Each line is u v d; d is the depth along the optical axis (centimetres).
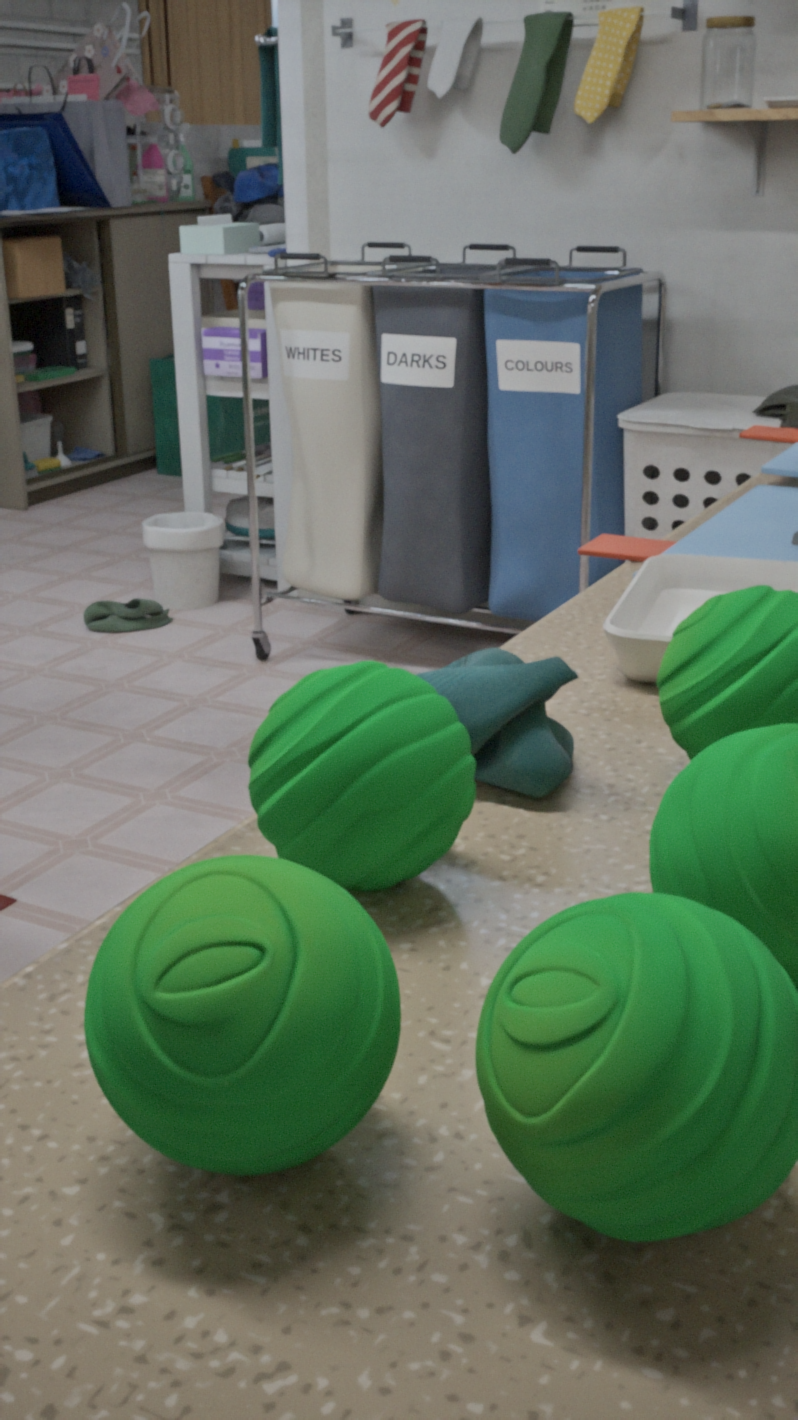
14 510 489.3
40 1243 29.4
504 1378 26.1
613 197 315.8
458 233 334.8
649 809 48.1
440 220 335.9
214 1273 28.6
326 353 314.0
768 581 67.0
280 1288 28.2
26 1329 27.3
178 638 359.5
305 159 347.0
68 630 366.7
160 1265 28.8
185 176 539.9
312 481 325.9
